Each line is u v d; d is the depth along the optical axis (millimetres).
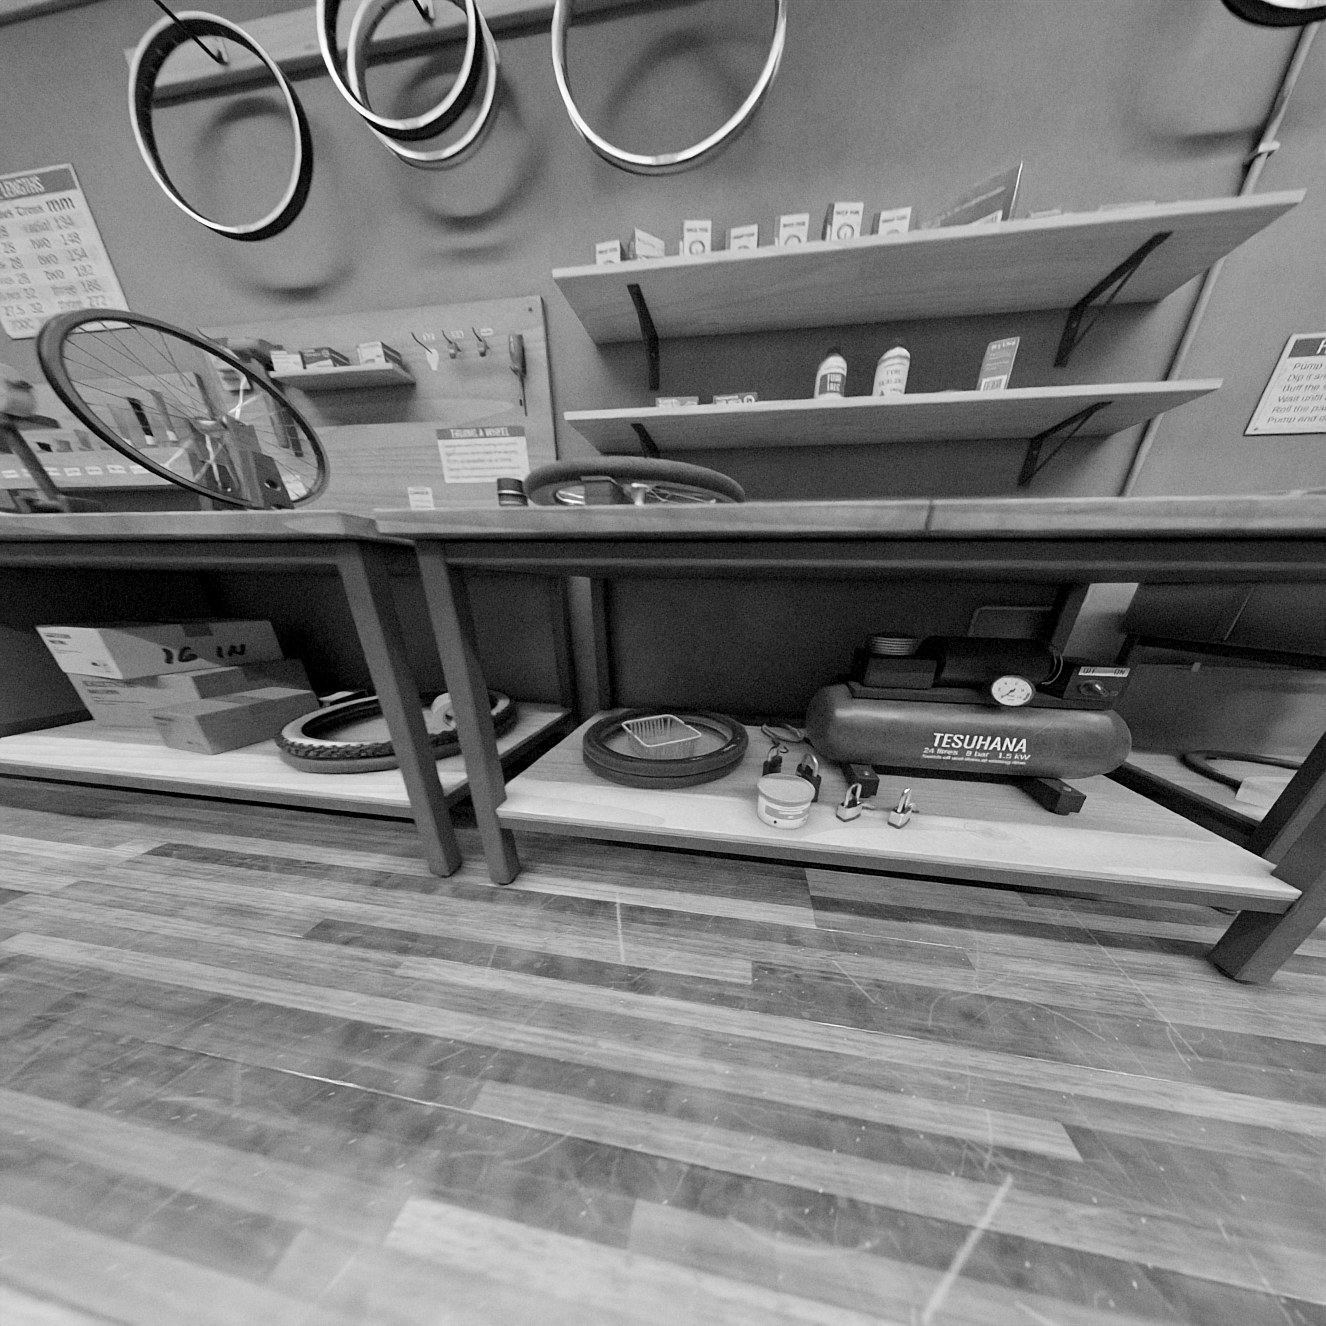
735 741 809
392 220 876
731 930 632
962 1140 393
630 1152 381
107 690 955
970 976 562
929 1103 421
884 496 930
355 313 955
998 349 684
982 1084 438
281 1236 329
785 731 1038
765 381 883
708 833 605
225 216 921
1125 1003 528
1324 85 631
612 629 1156
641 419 787
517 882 728
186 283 986
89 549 581
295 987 532
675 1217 342
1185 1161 381
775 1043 475
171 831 860
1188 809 1016
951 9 658
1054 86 672
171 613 1176
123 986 530
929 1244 330
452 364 950
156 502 1228
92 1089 422
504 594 1167
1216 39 630
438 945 597
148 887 702
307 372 942
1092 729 625
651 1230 335
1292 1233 339
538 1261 319
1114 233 608
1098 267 671
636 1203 350
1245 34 625
